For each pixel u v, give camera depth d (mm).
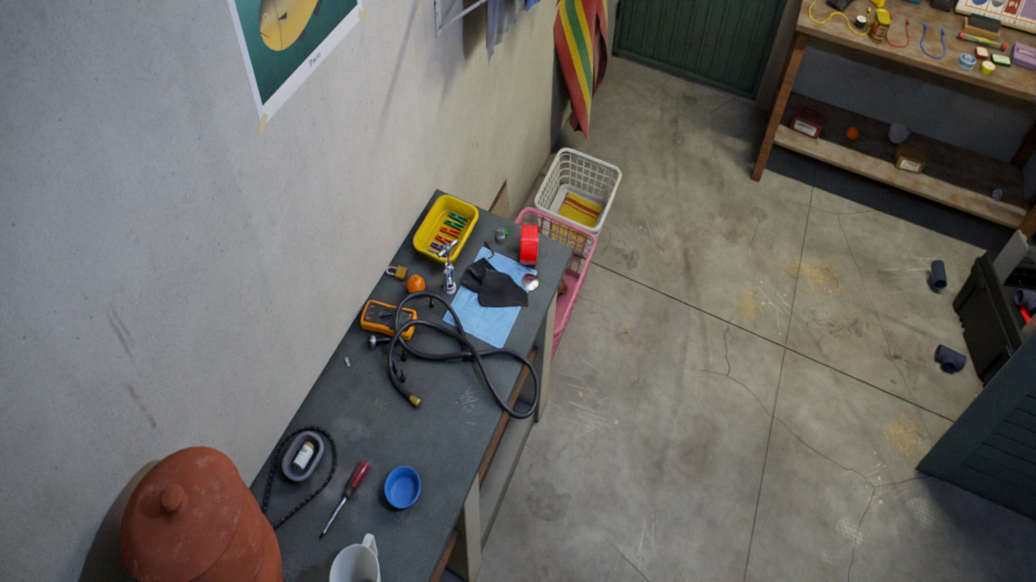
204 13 1205
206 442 1561
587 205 3583
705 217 3571
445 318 2106
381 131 1939
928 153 3542
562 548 2575
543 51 3196
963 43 3009
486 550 2568
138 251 1213
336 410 1921
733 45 3957
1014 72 2889
